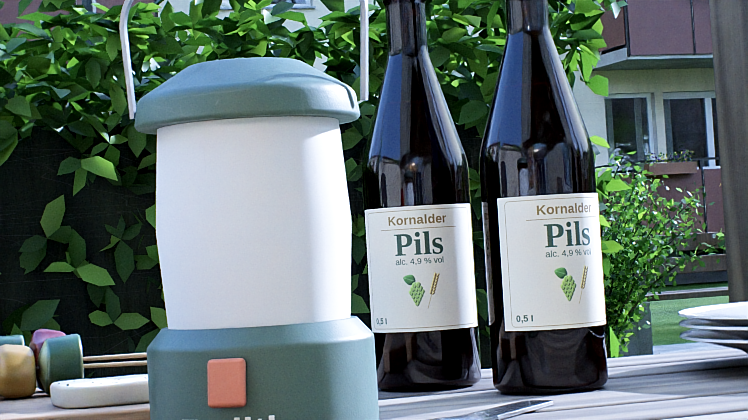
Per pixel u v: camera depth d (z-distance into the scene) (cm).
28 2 173.4
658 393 89.1
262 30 176.1
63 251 175.0
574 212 92.9
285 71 69.5
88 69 172.9
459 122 184.1
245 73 68.9
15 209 173.6
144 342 175.6
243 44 171.7
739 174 170.9
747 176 169.4
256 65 69.6
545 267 92.4
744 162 169.9
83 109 191.5
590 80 184.1
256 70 69.2
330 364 68.5
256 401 67.4
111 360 176.1
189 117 68.2
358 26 178.9
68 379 91.7
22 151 174.1
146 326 177.4
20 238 173.6
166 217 70.2
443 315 99.2
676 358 113.0
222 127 68.7
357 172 183.5
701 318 97.9
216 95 67.9
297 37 176.5
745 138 169.4
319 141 70.1
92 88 174.9
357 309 180.2
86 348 175.3
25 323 170.1
